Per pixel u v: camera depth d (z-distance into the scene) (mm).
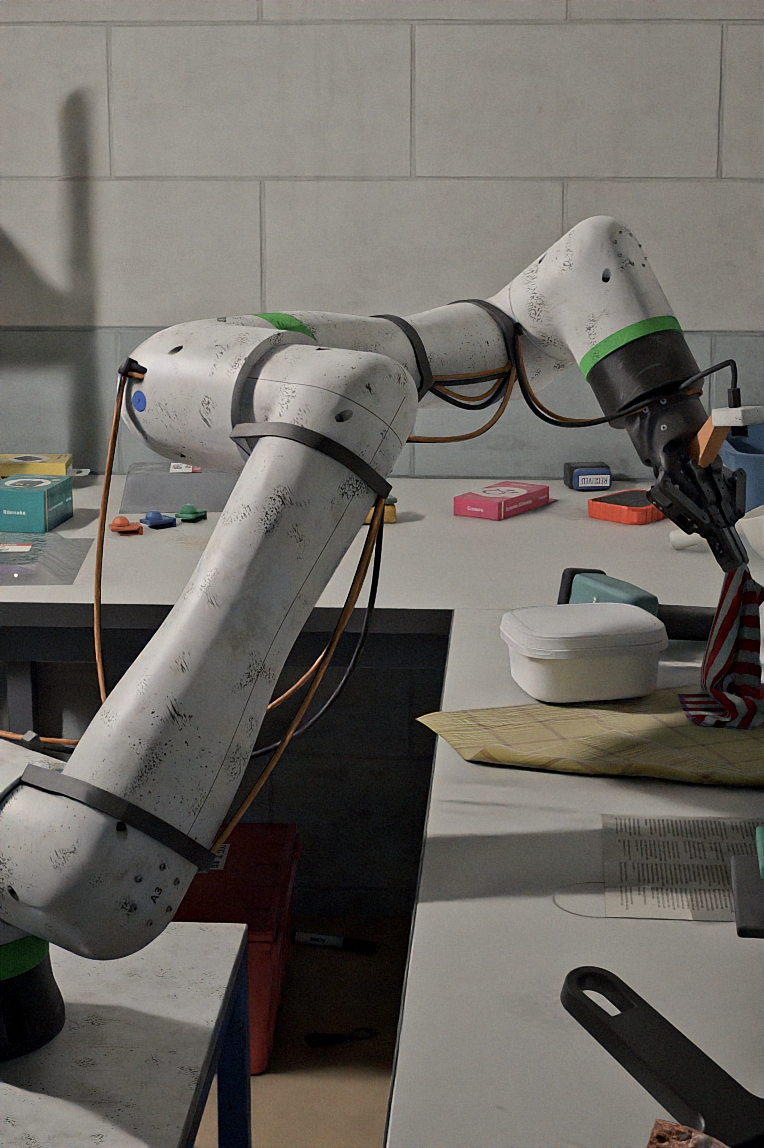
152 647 1490
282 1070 2658
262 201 2941
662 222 2908
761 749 1745
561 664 1852
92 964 1751
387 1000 2868
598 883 1447
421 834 3157
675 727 1807
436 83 2884
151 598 2285
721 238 2908
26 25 2904
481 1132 1094
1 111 2936
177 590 2323
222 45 2892
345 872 3181
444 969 1302
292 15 2875
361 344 1777
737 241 2907
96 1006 1668
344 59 2885
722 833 1543
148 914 1427
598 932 1361
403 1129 1097
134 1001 1678
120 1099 1511
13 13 2901
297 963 2993
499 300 1956
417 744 3123
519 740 1771
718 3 2830
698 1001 1255
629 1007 1045
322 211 2938
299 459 1516
